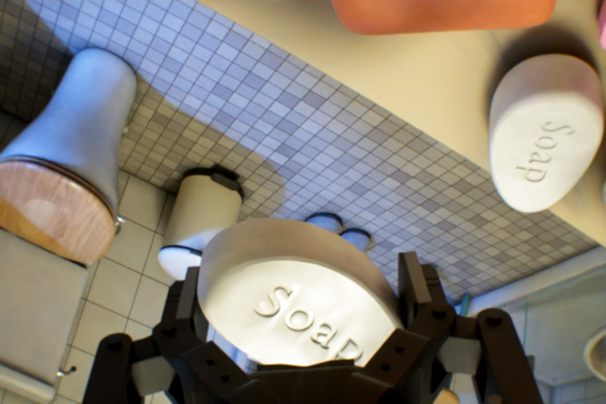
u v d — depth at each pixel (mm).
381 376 190
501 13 243
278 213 2330
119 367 209
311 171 2063
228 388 190
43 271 1906
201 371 198
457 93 328
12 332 1803
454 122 347
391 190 2048
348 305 250
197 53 1720
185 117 1976
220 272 232
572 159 306
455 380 2727
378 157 1923
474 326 224
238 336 252
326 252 245
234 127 1962
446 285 2495
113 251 2219
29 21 1749
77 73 1739
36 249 1917
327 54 327
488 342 207
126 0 1607
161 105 1952
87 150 1566
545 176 320
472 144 358
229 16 320
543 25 277
